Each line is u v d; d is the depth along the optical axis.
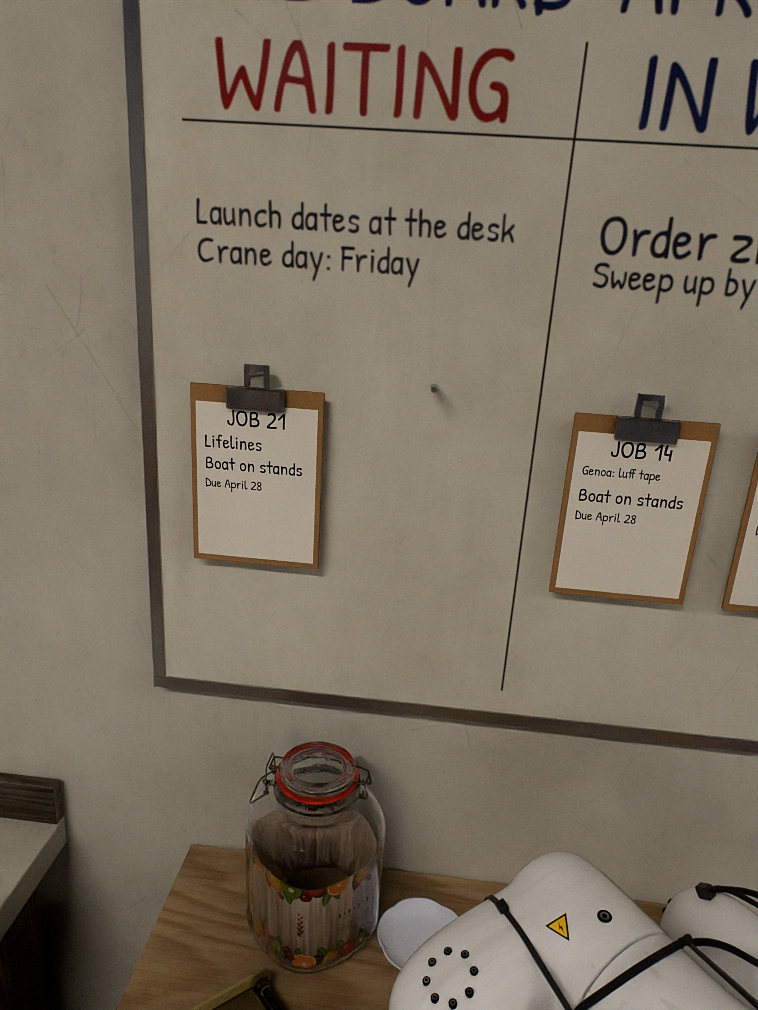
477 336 0.738
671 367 0.728
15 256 0.776
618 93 0.658
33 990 1.027
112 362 0.803
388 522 0.811
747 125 0.656
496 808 0.939
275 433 0.771
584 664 0.842
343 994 0.812
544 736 0.898
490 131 0.678
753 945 0.539
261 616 0.864
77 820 1.015
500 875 0.973
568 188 0.686
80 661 0.931
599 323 0.722
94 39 0.703
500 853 0.961
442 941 0.437
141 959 0.837
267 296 0.746
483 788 0.931
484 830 0.952
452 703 0.876
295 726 0.930
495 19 0.650
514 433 0.765
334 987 0.819
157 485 0.821
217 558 0.823
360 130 0.689
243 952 0.853
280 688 0.893
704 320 0.712
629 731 0.860
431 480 0.790
